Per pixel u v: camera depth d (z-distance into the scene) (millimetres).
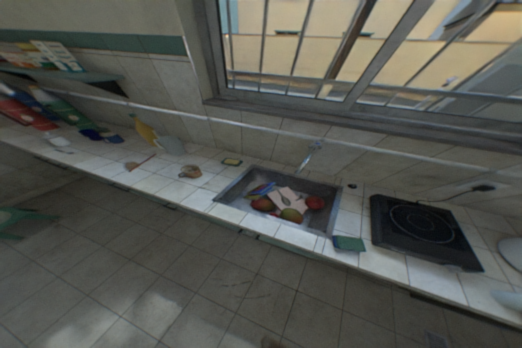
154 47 514
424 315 908
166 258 1086
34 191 1427
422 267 480
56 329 796
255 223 574
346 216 619
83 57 671
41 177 1406
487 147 435
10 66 730
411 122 509
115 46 562
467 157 489
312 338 813
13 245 1106
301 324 853
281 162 884
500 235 583
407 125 522
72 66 633
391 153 513
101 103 983
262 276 1026
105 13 476
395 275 458
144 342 775
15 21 627
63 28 578
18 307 854
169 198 649
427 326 871
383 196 643
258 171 885
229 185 726
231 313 875
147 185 703
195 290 950
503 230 601
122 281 969
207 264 1068
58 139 888
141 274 1003
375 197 652
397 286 1017
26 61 695
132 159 855
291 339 807
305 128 606
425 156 537
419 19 340
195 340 788
